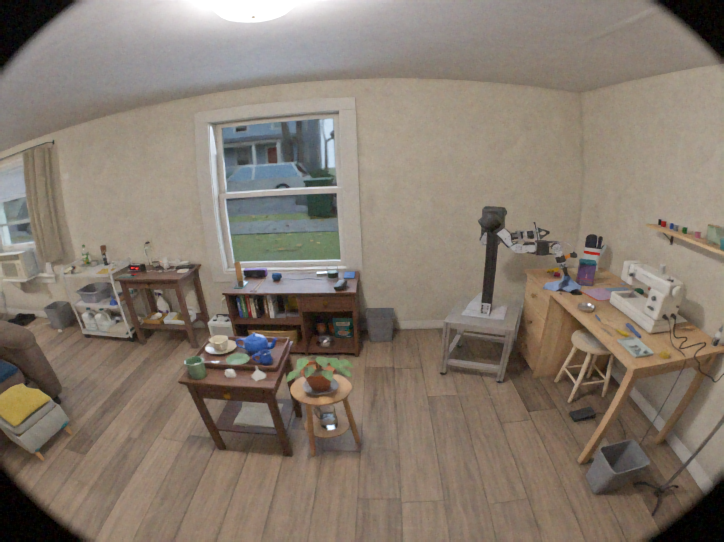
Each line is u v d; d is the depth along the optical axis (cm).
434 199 262.9
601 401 185.2
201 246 280.5
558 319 203.3
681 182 141.8
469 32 124.6
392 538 108.4
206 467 147.8
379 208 266.6
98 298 267.9
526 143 243.8
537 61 158.7
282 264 293.0
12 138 204.0
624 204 200.5
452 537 106.2
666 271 162.5
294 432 180.7
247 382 143.4
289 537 108.1
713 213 121.2
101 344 268.1
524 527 105.5
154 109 236.9
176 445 161.5
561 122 235.4
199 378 143.3
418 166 254.1
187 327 264.5
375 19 113.2
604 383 187.1
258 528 111.8
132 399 198.2
